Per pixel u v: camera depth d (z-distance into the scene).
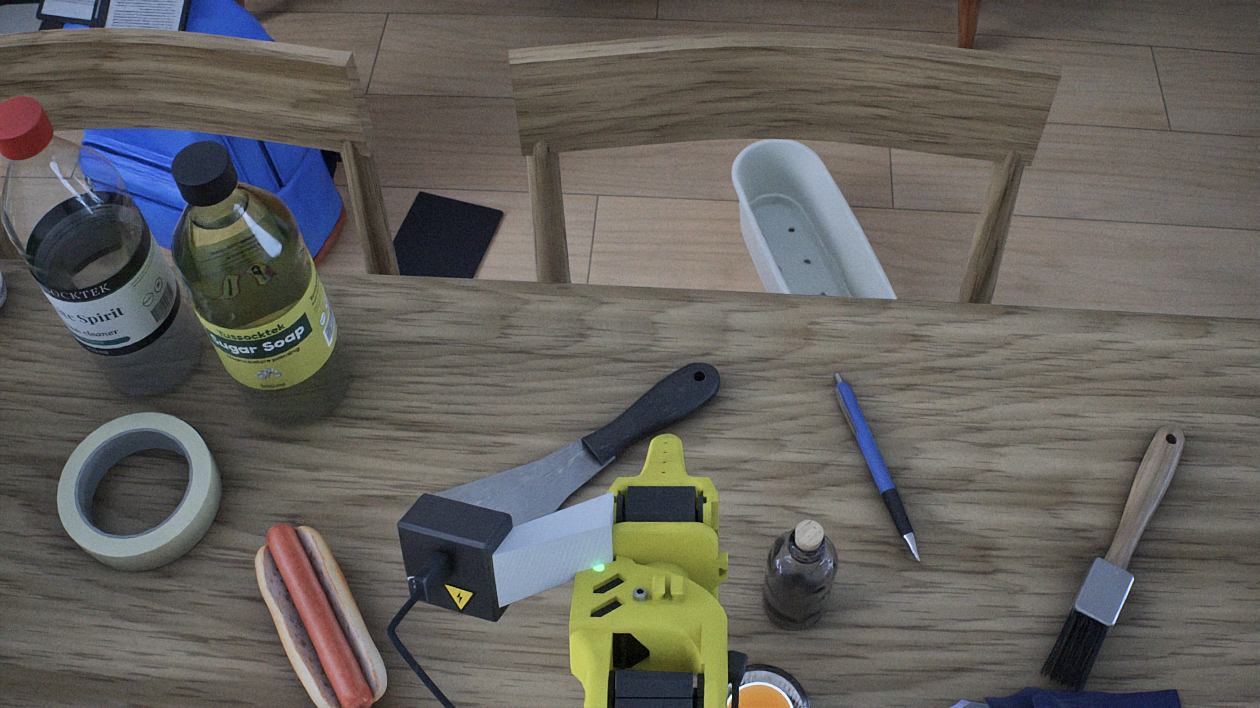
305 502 0.814
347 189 1.934
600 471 0.820
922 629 0.756
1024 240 1.845
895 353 0.862
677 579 0.514
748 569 0.781
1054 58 2.045
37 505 0.817
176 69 1.006
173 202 1.653
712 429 0.834
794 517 0.799
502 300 0.895
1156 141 1.944
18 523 0.810
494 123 1.997
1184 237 1.841
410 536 0.511
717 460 0.822
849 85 0.985
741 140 1.963
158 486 0.822
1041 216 1.868
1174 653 0.740
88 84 1.031
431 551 0.510
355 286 0.905
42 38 0.994
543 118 1.007
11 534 0.805
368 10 2.151
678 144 1.962
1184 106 1.983
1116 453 0.815
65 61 1.008
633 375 0.858
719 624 0.503
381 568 0.788
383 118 2.012
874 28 2.091
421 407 0.850
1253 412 0.828
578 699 0.739
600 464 0.815
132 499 0.818
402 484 0.819
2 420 0.853
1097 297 1.787
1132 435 0.822
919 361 0.858
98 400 0.860
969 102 0.976
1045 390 0.842
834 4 2.124
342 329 0.886
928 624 0.757
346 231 1.890
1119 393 0.839
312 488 0.819
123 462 0.833
